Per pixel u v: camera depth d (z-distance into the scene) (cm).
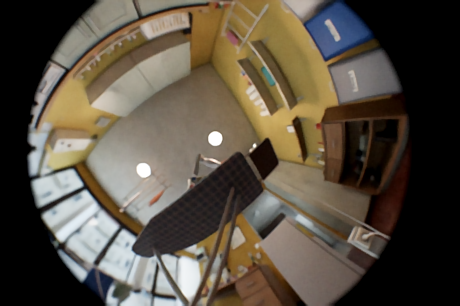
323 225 71.7
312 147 114.1
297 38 42.6
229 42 102.1
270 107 128.0
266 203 284.6
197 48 116.2
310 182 113.0
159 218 34.4
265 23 49.4
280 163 199.6
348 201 49.3
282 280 44.8
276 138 181.0
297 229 54.0
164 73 102.9
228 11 55.6
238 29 74.6
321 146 98.1
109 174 130.0
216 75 186.0
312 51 42.0
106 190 126.5
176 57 88.9
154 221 33.6
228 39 91.6
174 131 173.4
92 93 44.9
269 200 287.8
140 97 109.5
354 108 33.9
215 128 199.6
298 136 114.5
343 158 51.3
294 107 105.7
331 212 59.1
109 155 128.6
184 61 104.8
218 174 41.7
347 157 63.6
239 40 89.3
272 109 129.1
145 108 148.4
